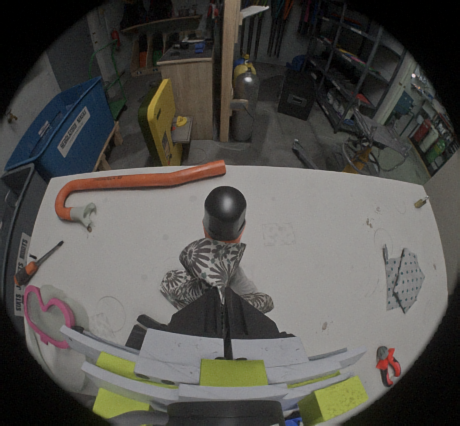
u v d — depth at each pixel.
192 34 2.145
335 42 1.287
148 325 0.235
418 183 1.668
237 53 2.625
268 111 1.934
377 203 0.365
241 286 0.236
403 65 0.761
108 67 1.745
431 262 0.289
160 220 0.326
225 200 0.136
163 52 2.216
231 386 0.051
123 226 0.317
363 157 0.962
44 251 0.275
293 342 0.087
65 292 0.246
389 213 0.354
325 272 0.293
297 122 1.877
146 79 2.352
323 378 0.065
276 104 2.024
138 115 0.777
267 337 0.093
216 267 0.158
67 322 0.181
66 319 0.183
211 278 0.146
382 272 0.288
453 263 0.511
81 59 1.194
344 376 0.057
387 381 0.153
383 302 0.259
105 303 0.251
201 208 0.340
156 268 0.287
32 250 0.271
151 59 2.414
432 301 0.235
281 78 2.456
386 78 1.102
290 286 0.282
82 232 0.305
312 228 0.330
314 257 0.305
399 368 0.161
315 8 1.312
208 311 0.119
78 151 0.967
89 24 0.932
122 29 1.553
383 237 0.324
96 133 1.155
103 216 0.323
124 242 0.303
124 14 1.331
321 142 1.752
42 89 0.784
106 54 1.567
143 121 0.800
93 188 0.340
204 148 1.612
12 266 0.397
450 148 1.801
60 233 0.299
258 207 0.345
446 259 0.598
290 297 0.274
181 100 1.262
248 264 0.298
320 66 1.804
